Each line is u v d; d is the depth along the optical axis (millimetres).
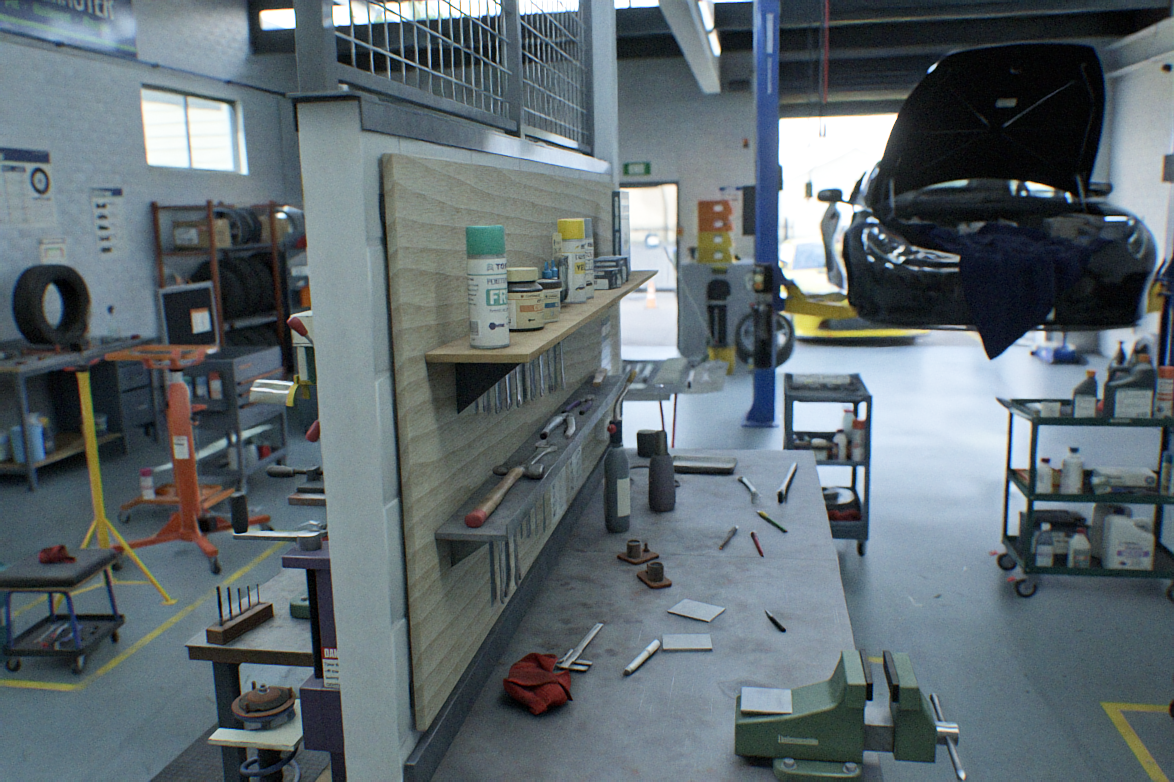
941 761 3264
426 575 1612
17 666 4063
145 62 8968
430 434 1627
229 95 10508
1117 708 3569
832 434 5717
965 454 7176
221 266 9656
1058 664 3919
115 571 5215
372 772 1591
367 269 1439
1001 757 3277
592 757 1709
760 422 8279
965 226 6607
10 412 7457
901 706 1583
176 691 3876
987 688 3742
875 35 11409
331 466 1506
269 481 6911
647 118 12178
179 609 4689
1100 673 3835
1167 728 3426
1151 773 3161
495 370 1744
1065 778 3148
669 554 2696
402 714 1583
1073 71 5914
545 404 2500
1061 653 4013
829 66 11238
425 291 1597
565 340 2752
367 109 1412
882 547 5296
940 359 11452
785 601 2358
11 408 7466
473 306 1618
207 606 4717
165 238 9396
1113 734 3398
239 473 6445
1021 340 12350
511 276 1825
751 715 1662
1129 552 4463
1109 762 3230
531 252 2335
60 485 6936
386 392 1505
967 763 3248
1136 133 10546
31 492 6774
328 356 1474
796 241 14712
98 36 8392
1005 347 5749
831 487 5608
